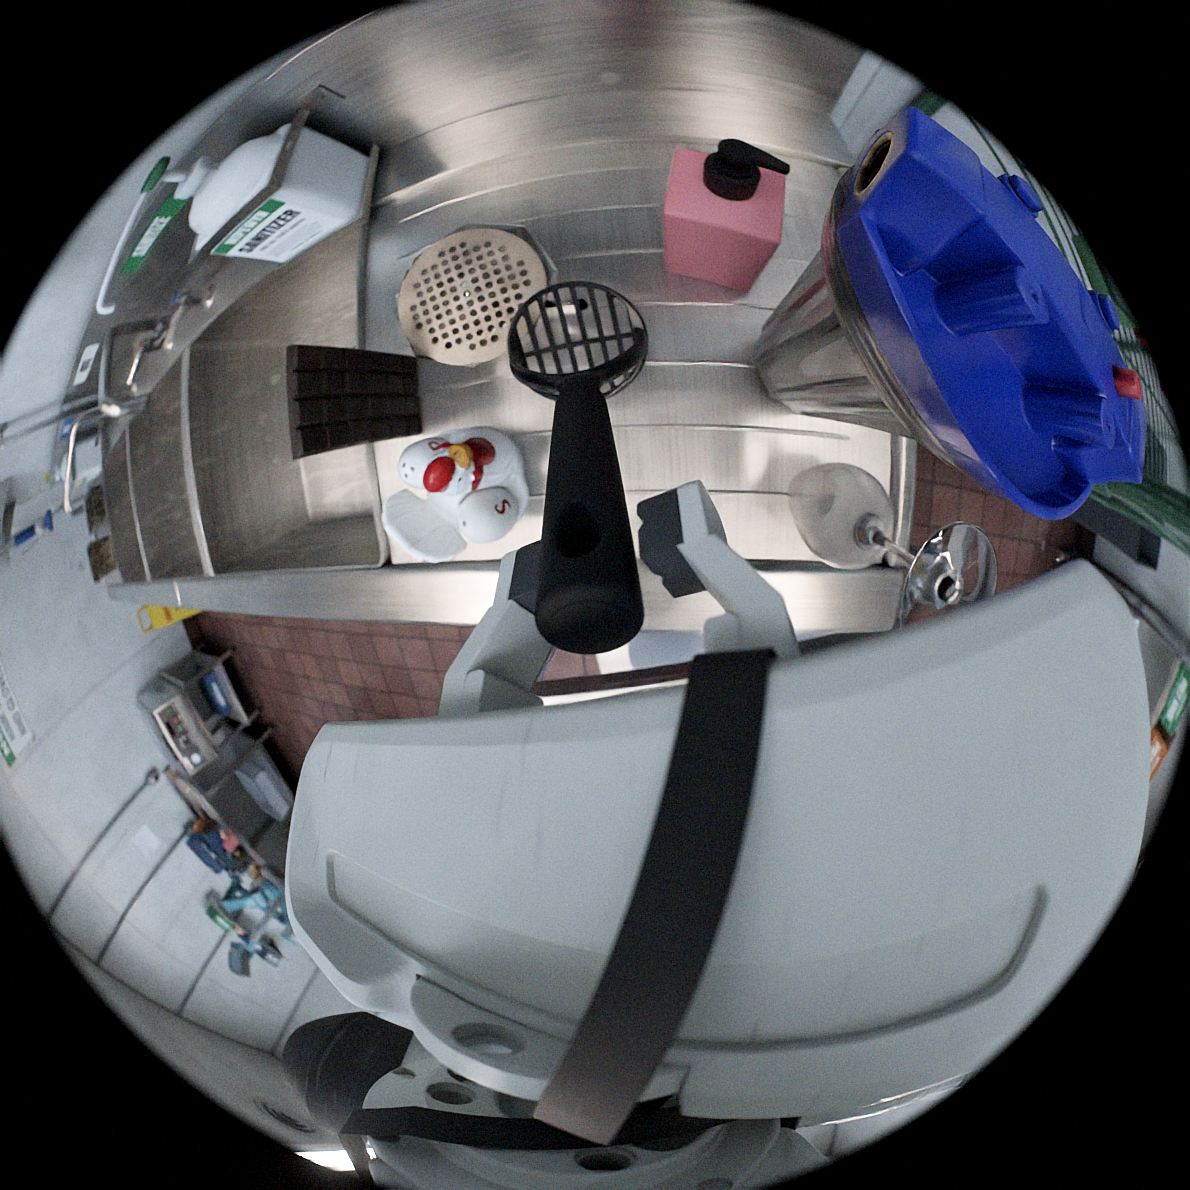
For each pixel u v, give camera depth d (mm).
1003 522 907
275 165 94
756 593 60
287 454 698
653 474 359
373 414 297
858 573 339
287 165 106
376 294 320
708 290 275
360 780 83
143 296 183
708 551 71
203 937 1181
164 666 1769
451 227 277
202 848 1585
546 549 87
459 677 91
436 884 57
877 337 68
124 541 743
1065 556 679
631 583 78
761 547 364
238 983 1190
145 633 1469
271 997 1440
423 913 58
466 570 422
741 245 178
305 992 1907
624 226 259
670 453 348
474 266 237
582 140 199
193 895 1348
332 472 737
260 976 1509
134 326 205
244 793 2362
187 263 205
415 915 58
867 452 301
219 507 539
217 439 502
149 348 302
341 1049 53
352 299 523
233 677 2255
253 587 515
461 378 352
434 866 59
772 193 134
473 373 348
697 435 336
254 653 2028
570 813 52
